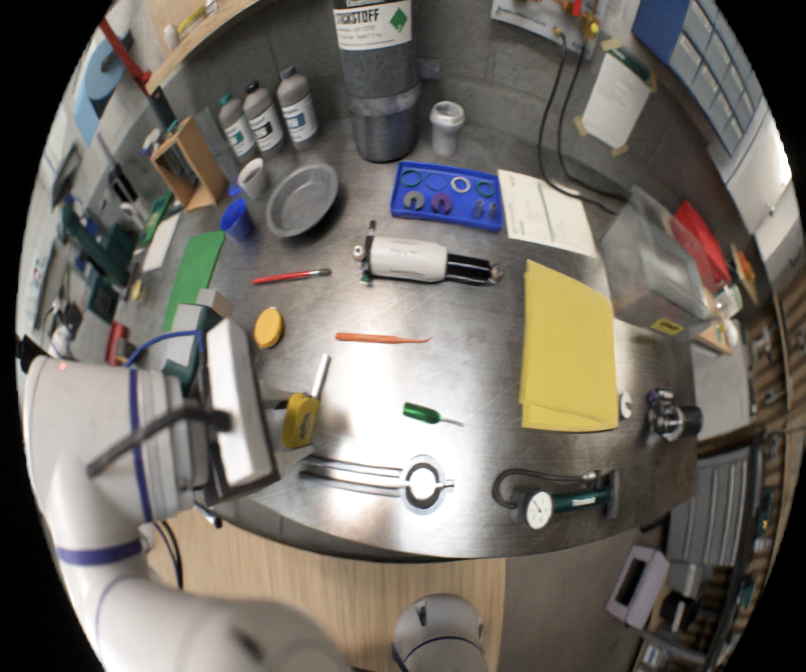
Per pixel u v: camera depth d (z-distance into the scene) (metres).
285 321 0.351
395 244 0.330
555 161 0.458
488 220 0.394
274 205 0.382
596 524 0.260
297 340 0.343
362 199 0.413
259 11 0.226
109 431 0.054
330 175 0.389
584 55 0.246
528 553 0.259
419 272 0.335
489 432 0.307
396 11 0.208
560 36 0.225
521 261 0.376
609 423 0.289
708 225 0.336
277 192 0.386
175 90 0.280
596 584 0.872
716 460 0.480
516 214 0.403
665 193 0.389
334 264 0.376
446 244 0.383
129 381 0.086
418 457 0.285
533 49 0.295
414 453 0.302
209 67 0.286
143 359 0.335
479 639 0.309
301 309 0.356
